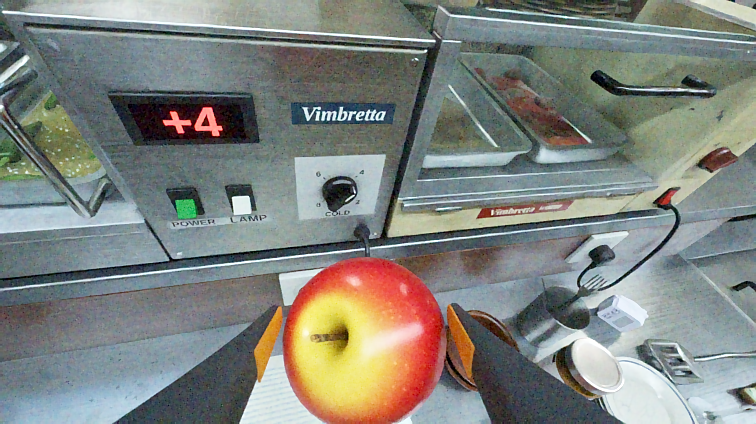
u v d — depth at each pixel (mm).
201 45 201
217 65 212
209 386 86
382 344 111
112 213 305
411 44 229
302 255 402
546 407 79
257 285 428
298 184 311
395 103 266
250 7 223
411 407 117
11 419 390
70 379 426
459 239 460
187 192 284
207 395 83
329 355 123
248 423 420
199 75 214
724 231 874
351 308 119
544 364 492
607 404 468
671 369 539
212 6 214
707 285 707
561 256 599
